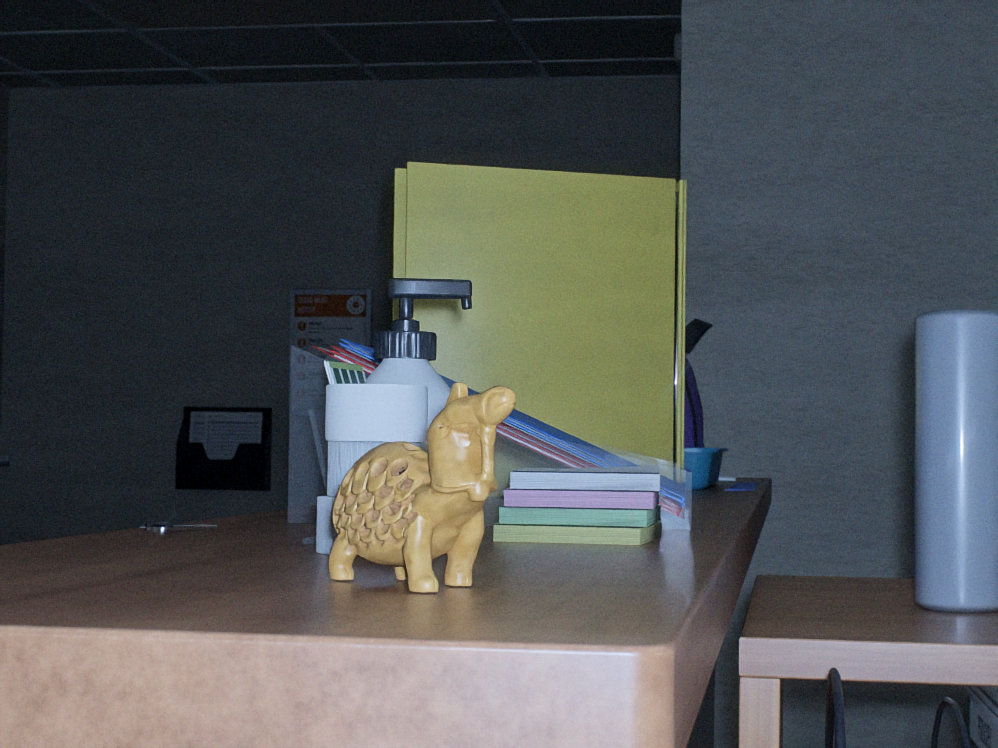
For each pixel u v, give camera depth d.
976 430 1.131
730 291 3.685
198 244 6.658
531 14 5.505
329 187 6.587
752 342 3.674
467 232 1.615
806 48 3.680
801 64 3.680
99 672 0.479
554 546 0.882
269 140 6.631
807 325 3.658
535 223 1.635
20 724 0.482
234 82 6.625
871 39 3.660
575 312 1.645
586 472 0.935
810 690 3.628
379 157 6.562
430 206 1.604
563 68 6.299
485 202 1.621
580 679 0.458
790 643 0.974
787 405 3.658
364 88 6.581
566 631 0.489
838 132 3.663
